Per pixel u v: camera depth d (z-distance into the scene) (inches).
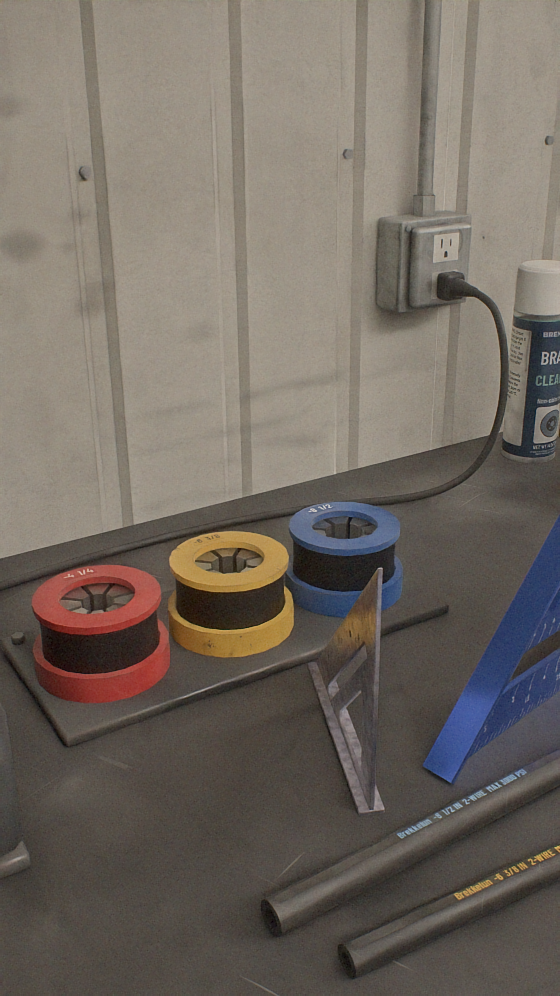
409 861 23.64
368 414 47.97
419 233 42.86
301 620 33.94
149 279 39.58
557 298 44.71
